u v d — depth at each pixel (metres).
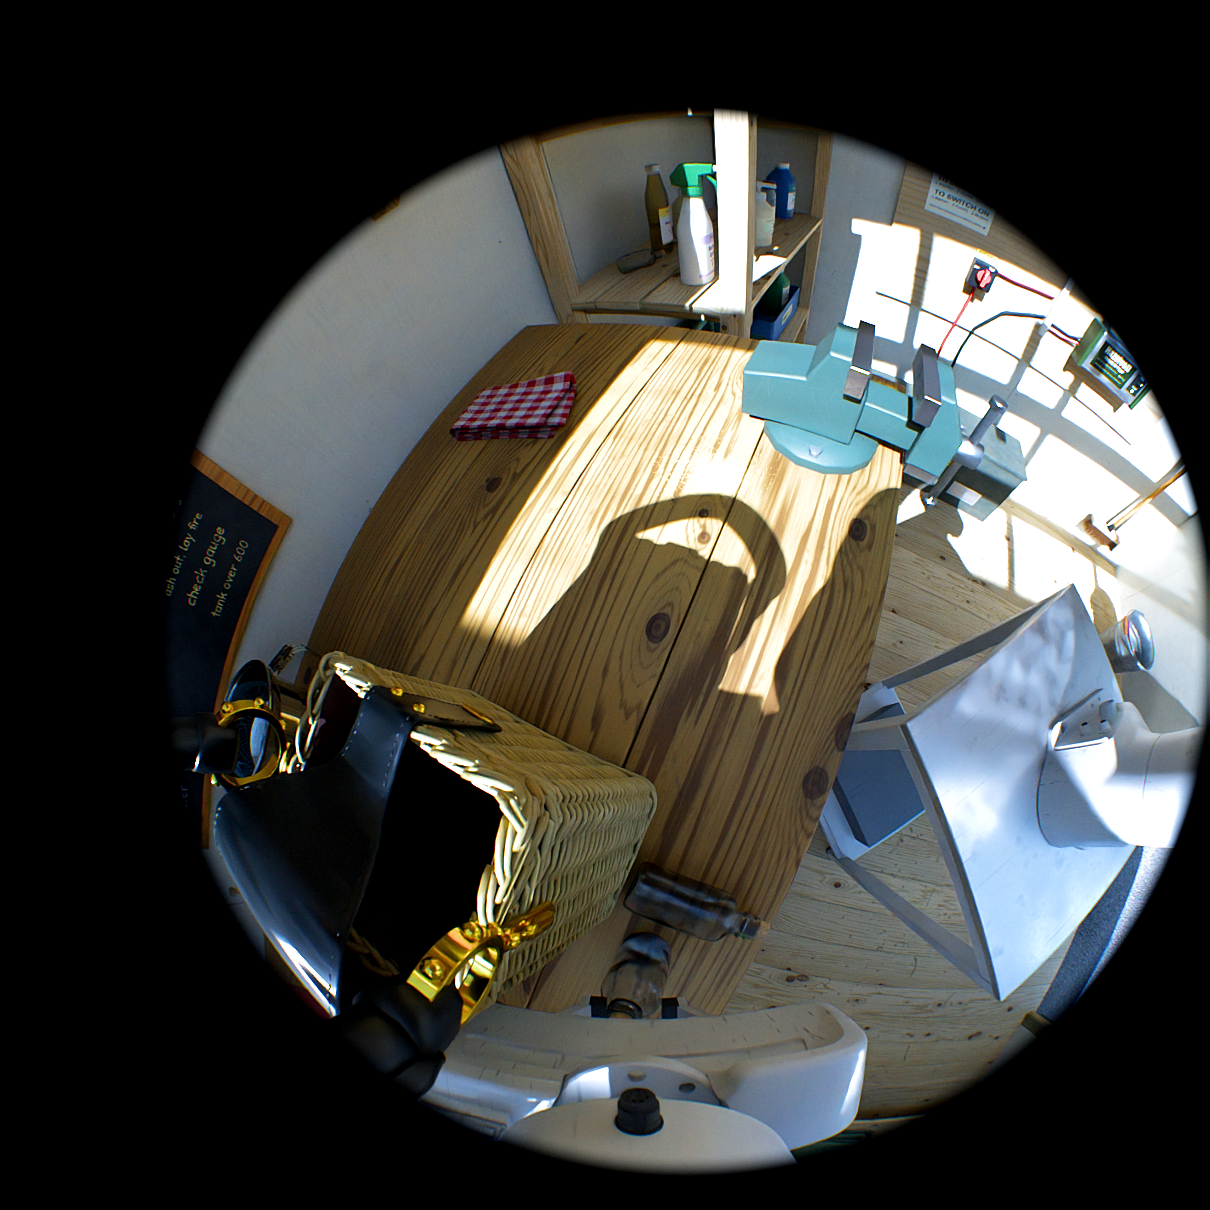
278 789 0.073
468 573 0.325
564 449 0.357
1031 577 1.196
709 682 0.283
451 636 0.309
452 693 0.200
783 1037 0.102
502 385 0.372
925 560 1.246
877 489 0.320
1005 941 0.234
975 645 0.577
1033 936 0.227
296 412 0.209
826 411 0.281
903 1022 0.773
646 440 0.351
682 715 0.278
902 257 0.660
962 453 0.261
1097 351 0.456
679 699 0.281
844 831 0.897
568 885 0.138
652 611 0.301
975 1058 0.621
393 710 0.102
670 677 0.286
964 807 0.289
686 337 0.405
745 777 0.262
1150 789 0.136
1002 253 0.444
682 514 0.323
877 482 0.322
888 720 0.387
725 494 0.326
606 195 0.386
